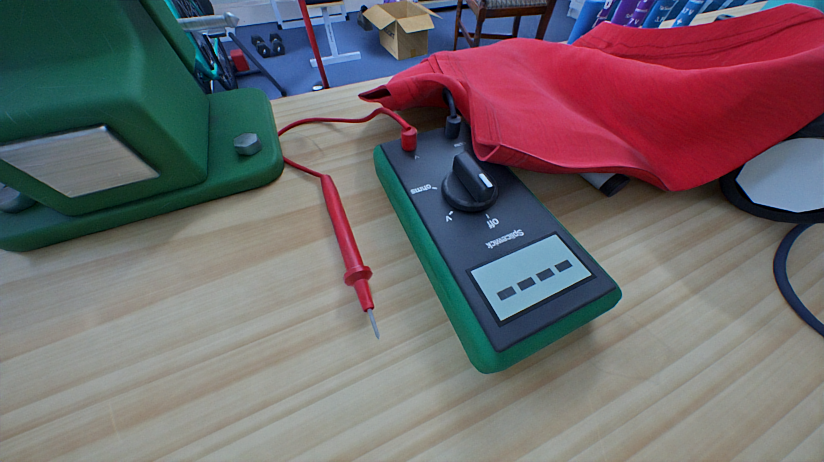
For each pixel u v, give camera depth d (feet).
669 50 0.603
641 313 0.448
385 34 6.837
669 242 0.533
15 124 0.375
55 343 0.408
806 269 0.501
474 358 0.350
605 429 0.355
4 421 0.351
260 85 5.946
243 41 7.336
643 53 0.635
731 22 0.542
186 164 0.509
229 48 7.058
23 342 0.408
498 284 0.364
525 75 0.771
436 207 0.446
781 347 0.419
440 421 0.358
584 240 0.533
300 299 0.454
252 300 0.452
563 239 0.412
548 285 0.364
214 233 0.530
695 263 0.506
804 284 0.483
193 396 0.371
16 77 0.412
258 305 0.447
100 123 0.407
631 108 0.611
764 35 0.516
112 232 0.528
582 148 0.559
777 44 0.504
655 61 0.623
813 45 0.466
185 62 0.688
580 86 0.749
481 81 0.707
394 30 6.309
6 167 0.401
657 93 0.544
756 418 0.365
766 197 0.534
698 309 0.453
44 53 0.439
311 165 0.651
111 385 0.377
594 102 0.726
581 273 0.376
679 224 0.560
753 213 0.553
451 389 0.380
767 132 0.471
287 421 0.356
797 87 0.421
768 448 0.346
